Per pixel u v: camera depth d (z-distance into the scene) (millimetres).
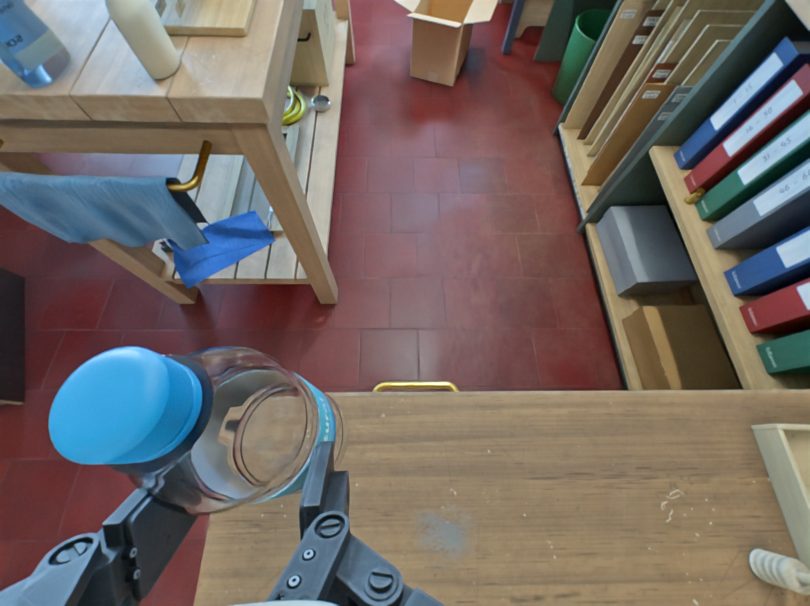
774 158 706
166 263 1044
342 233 1341
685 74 1001
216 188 1163
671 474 282
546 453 286
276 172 637
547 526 265
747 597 251
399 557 255
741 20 933
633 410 302
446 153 1523
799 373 714
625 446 290
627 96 1200
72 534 932
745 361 727
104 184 519
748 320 754
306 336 1170
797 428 278
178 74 464
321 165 1216
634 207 1197
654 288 1140
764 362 722
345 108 1622
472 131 1582
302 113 1302
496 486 275
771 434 282
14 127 562
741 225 772
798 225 751
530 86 1717
